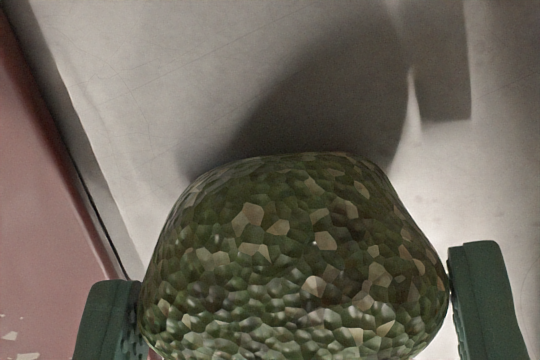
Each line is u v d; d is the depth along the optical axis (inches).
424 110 6.82
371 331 5.62
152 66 6.66
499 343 5.54
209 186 5.99
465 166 7.19
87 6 6.33
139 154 7.27
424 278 5.82
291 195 5.74
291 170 5.96
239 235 5.62
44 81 6.80
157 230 7.87
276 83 6.72
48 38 6.53
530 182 7.27
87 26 6.44
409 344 5.82
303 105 6.85
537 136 6.94
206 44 6.51
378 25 6.33
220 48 6.53
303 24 6.35
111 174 7.43
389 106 6.81
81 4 6.32
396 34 6.37
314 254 5.63
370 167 6.43
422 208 7.53
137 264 8.19
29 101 6.61
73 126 7.10
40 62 6.68
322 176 5.97
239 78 6.70
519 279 8.09
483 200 7.44
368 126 6.96
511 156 7.09
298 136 7.06
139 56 6.61
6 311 8.29
